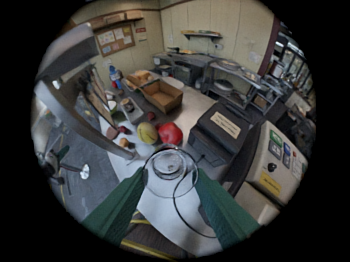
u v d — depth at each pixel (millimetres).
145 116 412
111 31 993
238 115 210
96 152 1106
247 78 894
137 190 52
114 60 1517
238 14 496
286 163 77
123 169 251
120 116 424
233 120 209
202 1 632
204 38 1275
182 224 126
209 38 1205
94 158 1027
